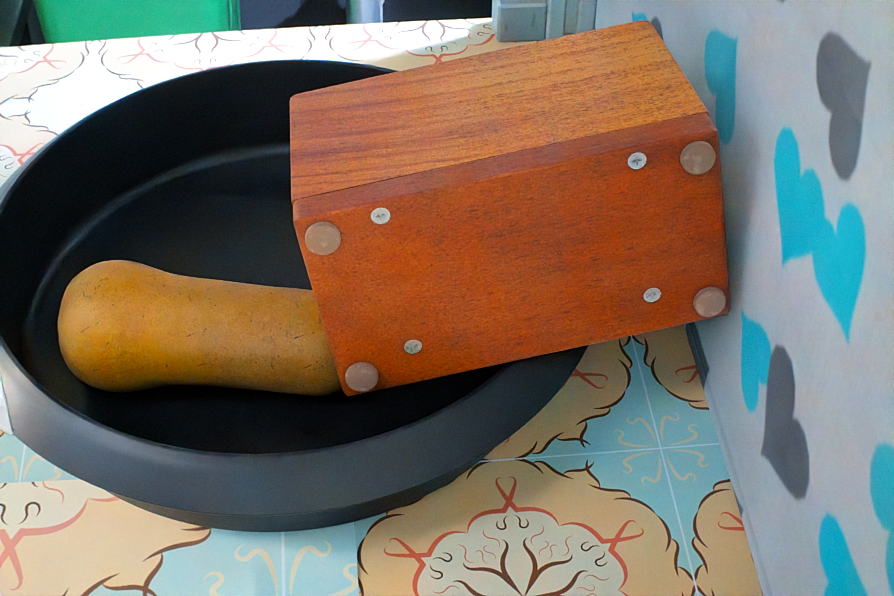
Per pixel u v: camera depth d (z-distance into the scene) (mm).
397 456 491
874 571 391
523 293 498
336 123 526
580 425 570
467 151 487
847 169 397
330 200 477
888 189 367
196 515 520
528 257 489
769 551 497
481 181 469
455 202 472
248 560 518
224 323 542
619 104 494
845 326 408
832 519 427
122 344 539
